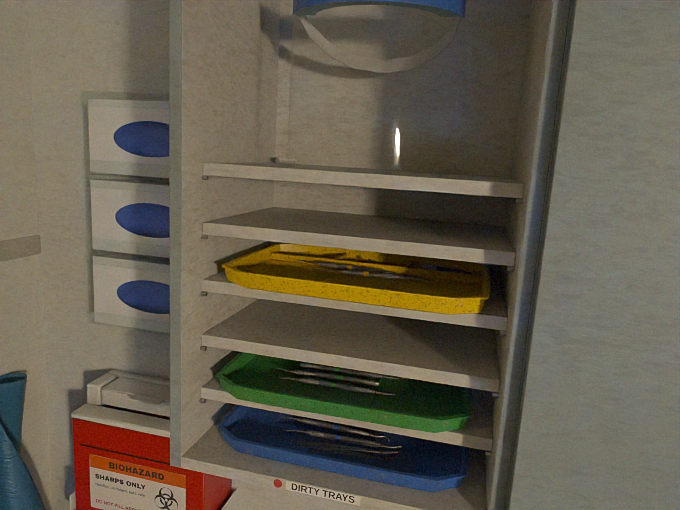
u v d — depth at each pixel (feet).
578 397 1.743
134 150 3.045
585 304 1.689
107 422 3.139
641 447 1.719
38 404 3.700
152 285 3.163
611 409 1.723
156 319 3.116
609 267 1.652
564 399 1.755
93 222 3.113
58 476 3.863
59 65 3.290
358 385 2.468
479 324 2.012
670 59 1.519
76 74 3.270
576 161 1.626
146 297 3.208
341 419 2.226
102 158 3.026
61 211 3.468
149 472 3.128
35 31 3.292
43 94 3.354
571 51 1.579
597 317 1.686
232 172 2.163
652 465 1.719
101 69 3.221
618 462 1.745
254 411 2.679
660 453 1.707
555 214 1.666
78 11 3.195
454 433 2.110
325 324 2.565
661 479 1.720
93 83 3.251
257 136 2.702
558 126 1.640
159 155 3.003
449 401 2.359
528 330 1.809
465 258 1.983
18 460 3.201
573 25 1.567
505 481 1.919
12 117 3.255
